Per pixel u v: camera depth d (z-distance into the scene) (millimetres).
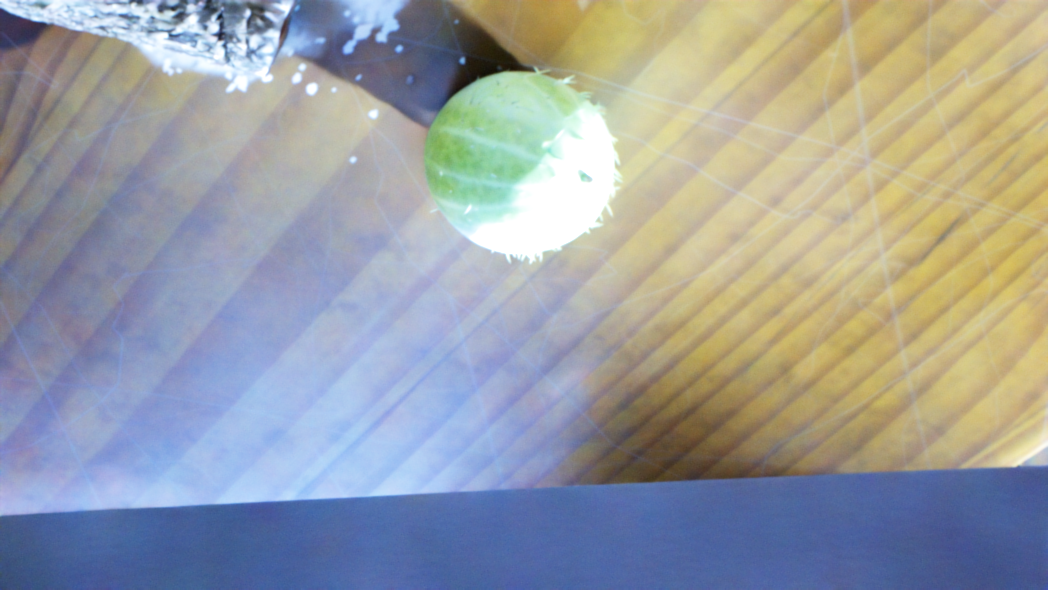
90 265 288
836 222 249
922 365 263
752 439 282
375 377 291
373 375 291
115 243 283
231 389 300
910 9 222
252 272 281
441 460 301
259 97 257
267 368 295
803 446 280
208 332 292
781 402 275
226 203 272
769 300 262
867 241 250
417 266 273
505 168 230
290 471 311
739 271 259
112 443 317
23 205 281
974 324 255
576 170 230
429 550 71
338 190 266
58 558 74
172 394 304
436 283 274
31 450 323
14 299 297
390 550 72
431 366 287
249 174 267
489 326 278
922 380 265
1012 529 68
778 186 247
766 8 227
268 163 265
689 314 267
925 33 224
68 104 265
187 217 276
